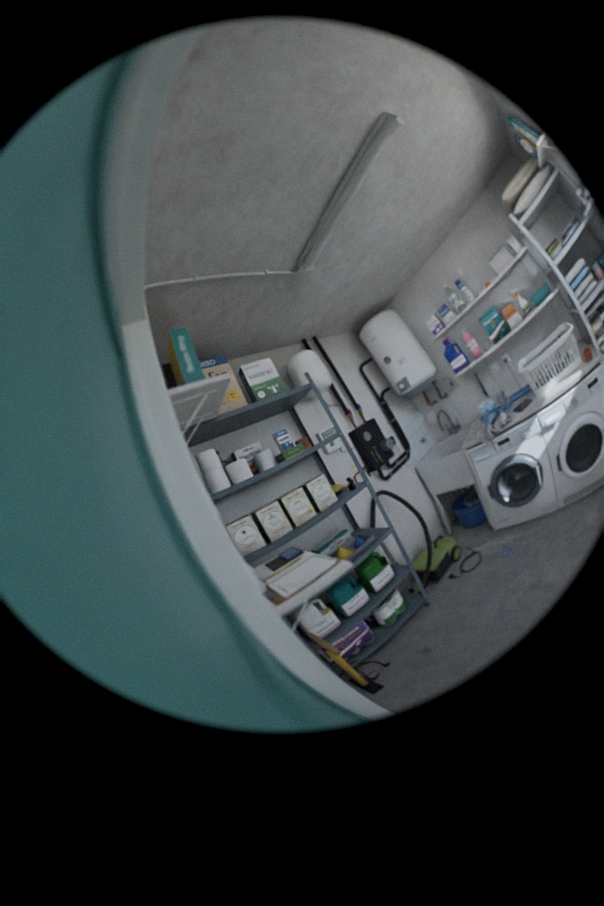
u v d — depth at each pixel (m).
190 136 0.403
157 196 0.538
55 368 0.094
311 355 1.663
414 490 1.712
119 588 0.060
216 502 1.215
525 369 0.920
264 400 1.256
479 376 1.602
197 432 1.119
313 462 1.556
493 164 0.703
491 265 1.159
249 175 0.621
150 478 0.396
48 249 0.081
